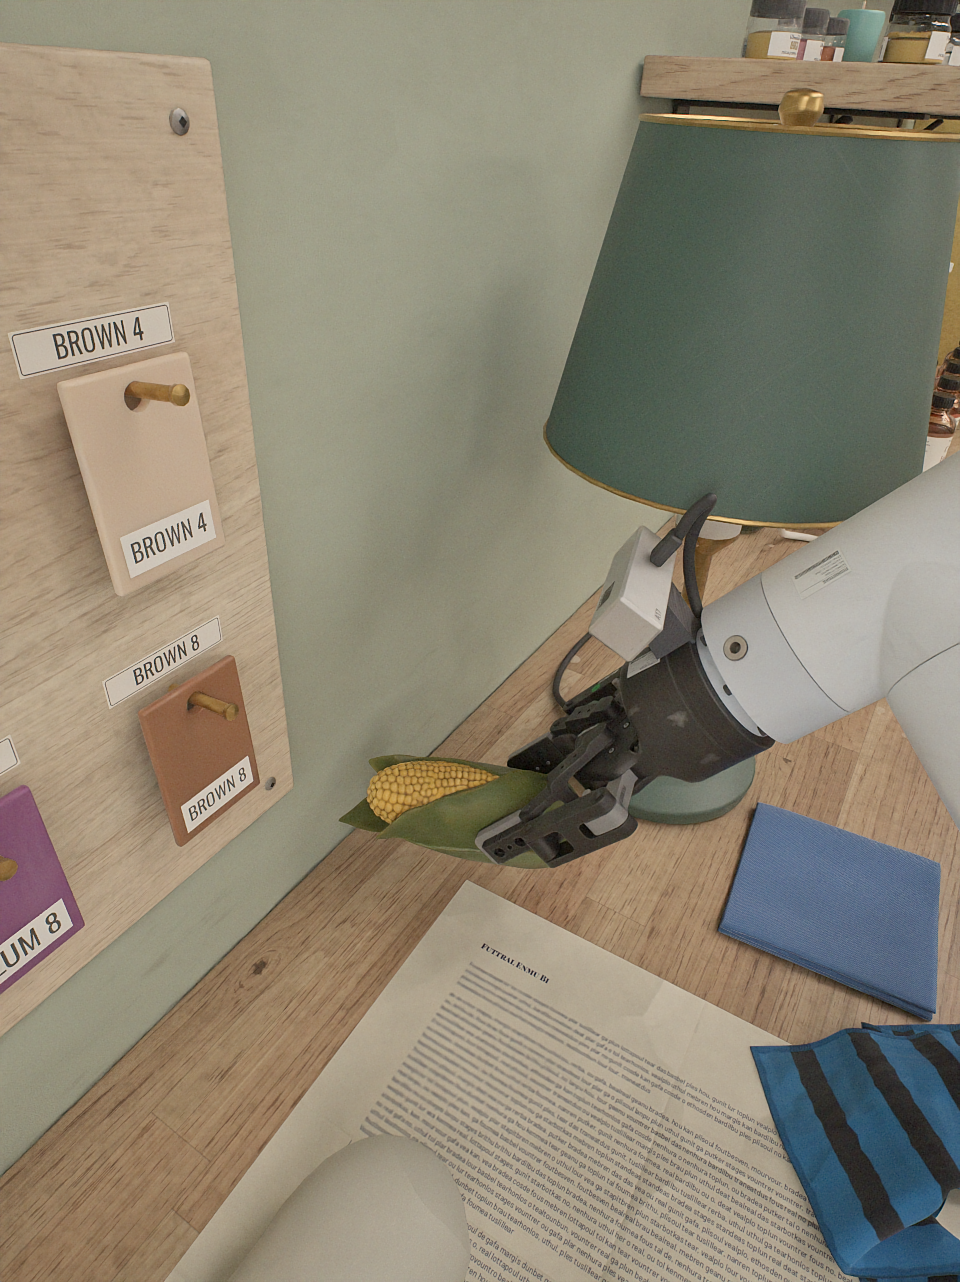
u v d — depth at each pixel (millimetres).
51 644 292
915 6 494
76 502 282
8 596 272
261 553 371
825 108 576
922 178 357
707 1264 364
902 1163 369
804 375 380
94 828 339
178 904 431
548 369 596
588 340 441
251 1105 411
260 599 381
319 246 363
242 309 337
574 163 530
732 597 390
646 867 551
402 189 397
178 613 340
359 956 484
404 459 475
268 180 327
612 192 590
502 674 714
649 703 400
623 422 421
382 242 397
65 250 250
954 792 314
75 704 310
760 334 376
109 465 270
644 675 407
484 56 417
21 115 227
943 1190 354
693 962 492
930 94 485
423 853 552
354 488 443
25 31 236
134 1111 406
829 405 386
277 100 318
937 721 316
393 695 557
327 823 538
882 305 373
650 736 400
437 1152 397
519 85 451
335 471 424
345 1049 437
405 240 411
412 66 375
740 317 376
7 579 269
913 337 389
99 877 351
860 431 395
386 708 555
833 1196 374
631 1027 455
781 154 349
